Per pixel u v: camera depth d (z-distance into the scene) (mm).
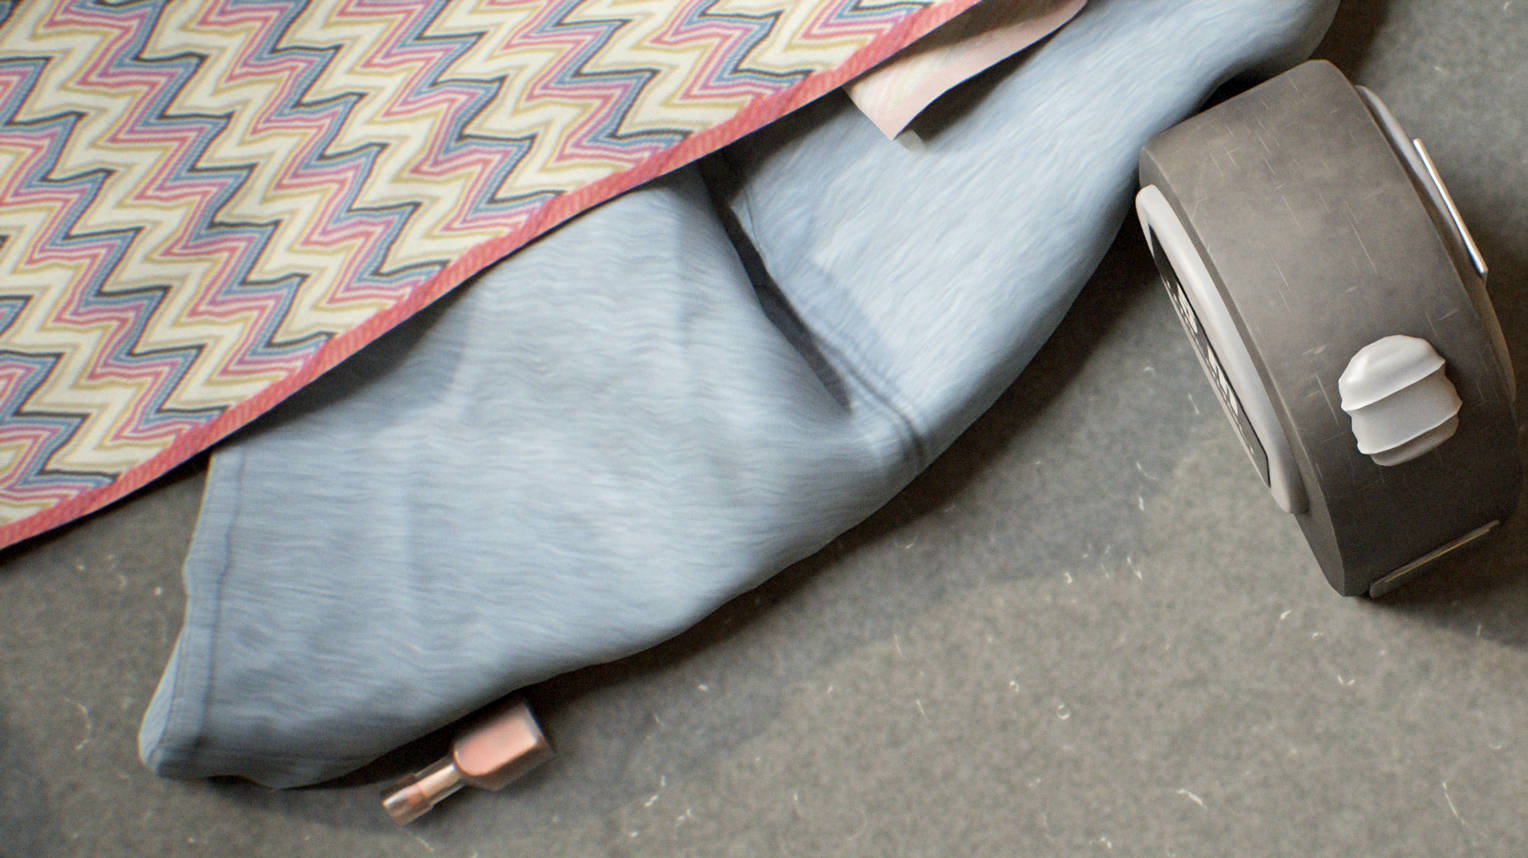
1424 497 543
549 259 574
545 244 575
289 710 559
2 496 585
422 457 584
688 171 586
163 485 589
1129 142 574
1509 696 579
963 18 584
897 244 583
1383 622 582
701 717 580
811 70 579
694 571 572
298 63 590
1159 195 544
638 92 578
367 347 585
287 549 570
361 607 564
